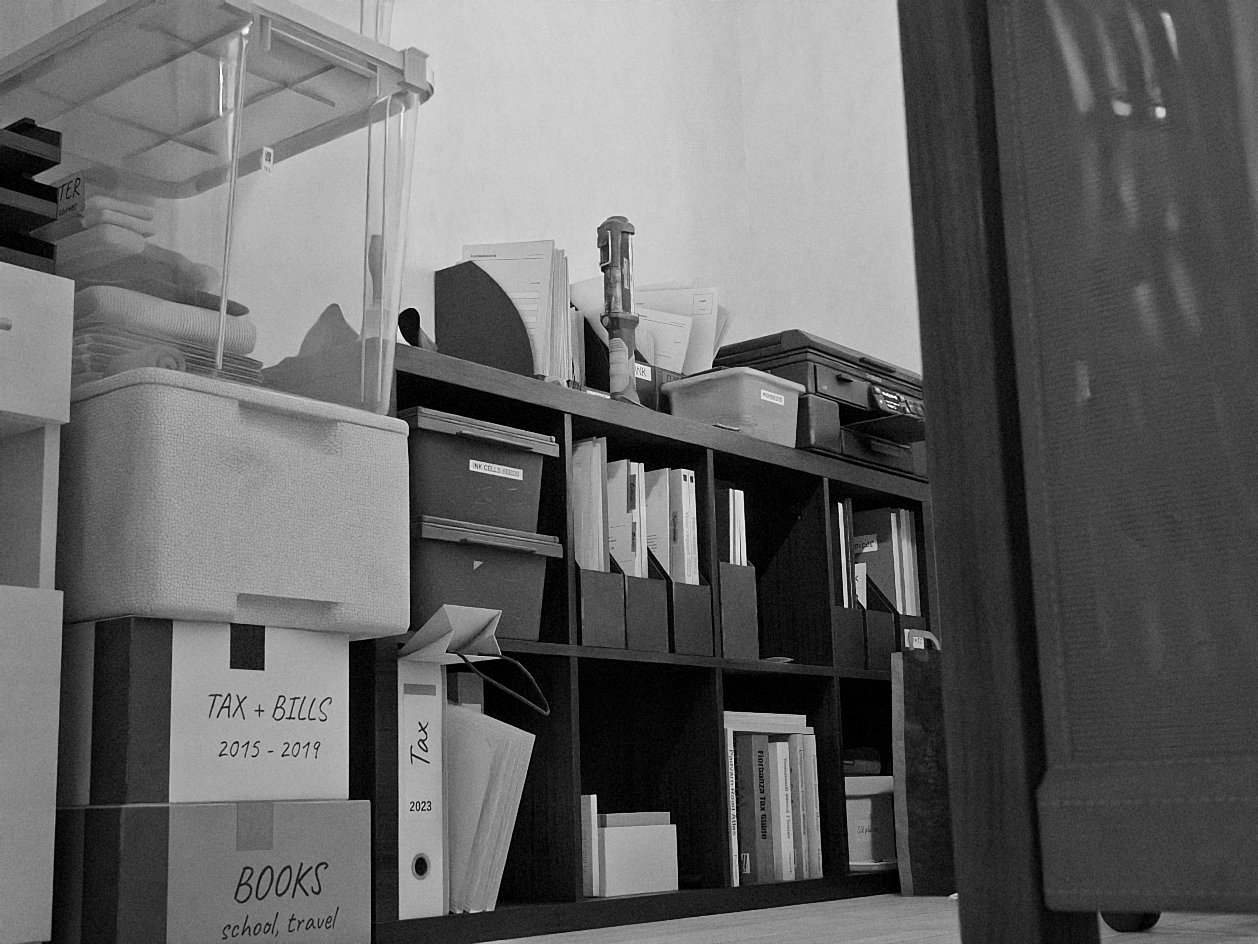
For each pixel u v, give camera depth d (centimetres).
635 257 329.7
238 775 176.1
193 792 171.2
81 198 189.3
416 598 213.6
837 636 292.0
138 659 168.2
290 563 182.6
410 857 204.2
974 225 84.3
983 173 84.8
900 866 281.2
